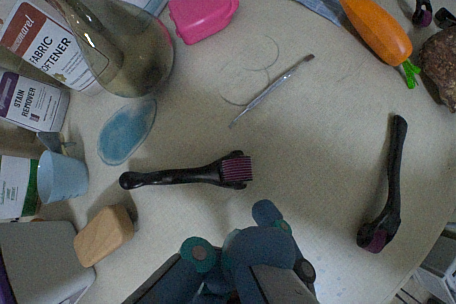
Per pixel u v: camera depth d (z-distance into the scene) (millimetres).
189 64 172
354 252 114
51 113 197
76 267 147
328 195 127
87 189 189
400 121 106
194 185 154
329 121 134
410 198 104
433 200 95
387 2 124
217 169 142
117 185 176
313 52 143
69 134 215
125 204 170
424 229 94
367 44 126
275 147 142
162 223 157
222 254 59
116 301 161
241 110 153
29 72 178
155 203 162
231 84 158
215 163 144
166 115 170
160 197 161
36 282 90
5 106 120
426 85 106
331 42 140
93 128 199
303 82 143
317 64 141
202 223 149
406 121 113
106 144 187
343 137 129
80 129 207
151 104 177
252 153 146
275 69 150
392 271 99
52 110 197
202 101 163
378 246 91
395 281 96
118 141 182
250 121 150
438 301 522
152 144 170
